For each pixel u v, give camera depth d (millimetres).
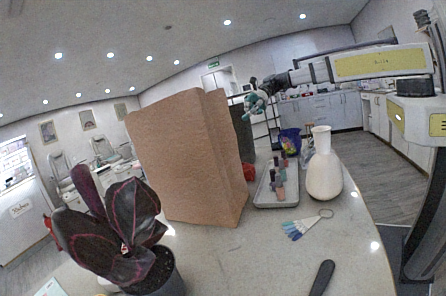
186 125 326
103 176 2509
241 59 3706
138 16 1367
